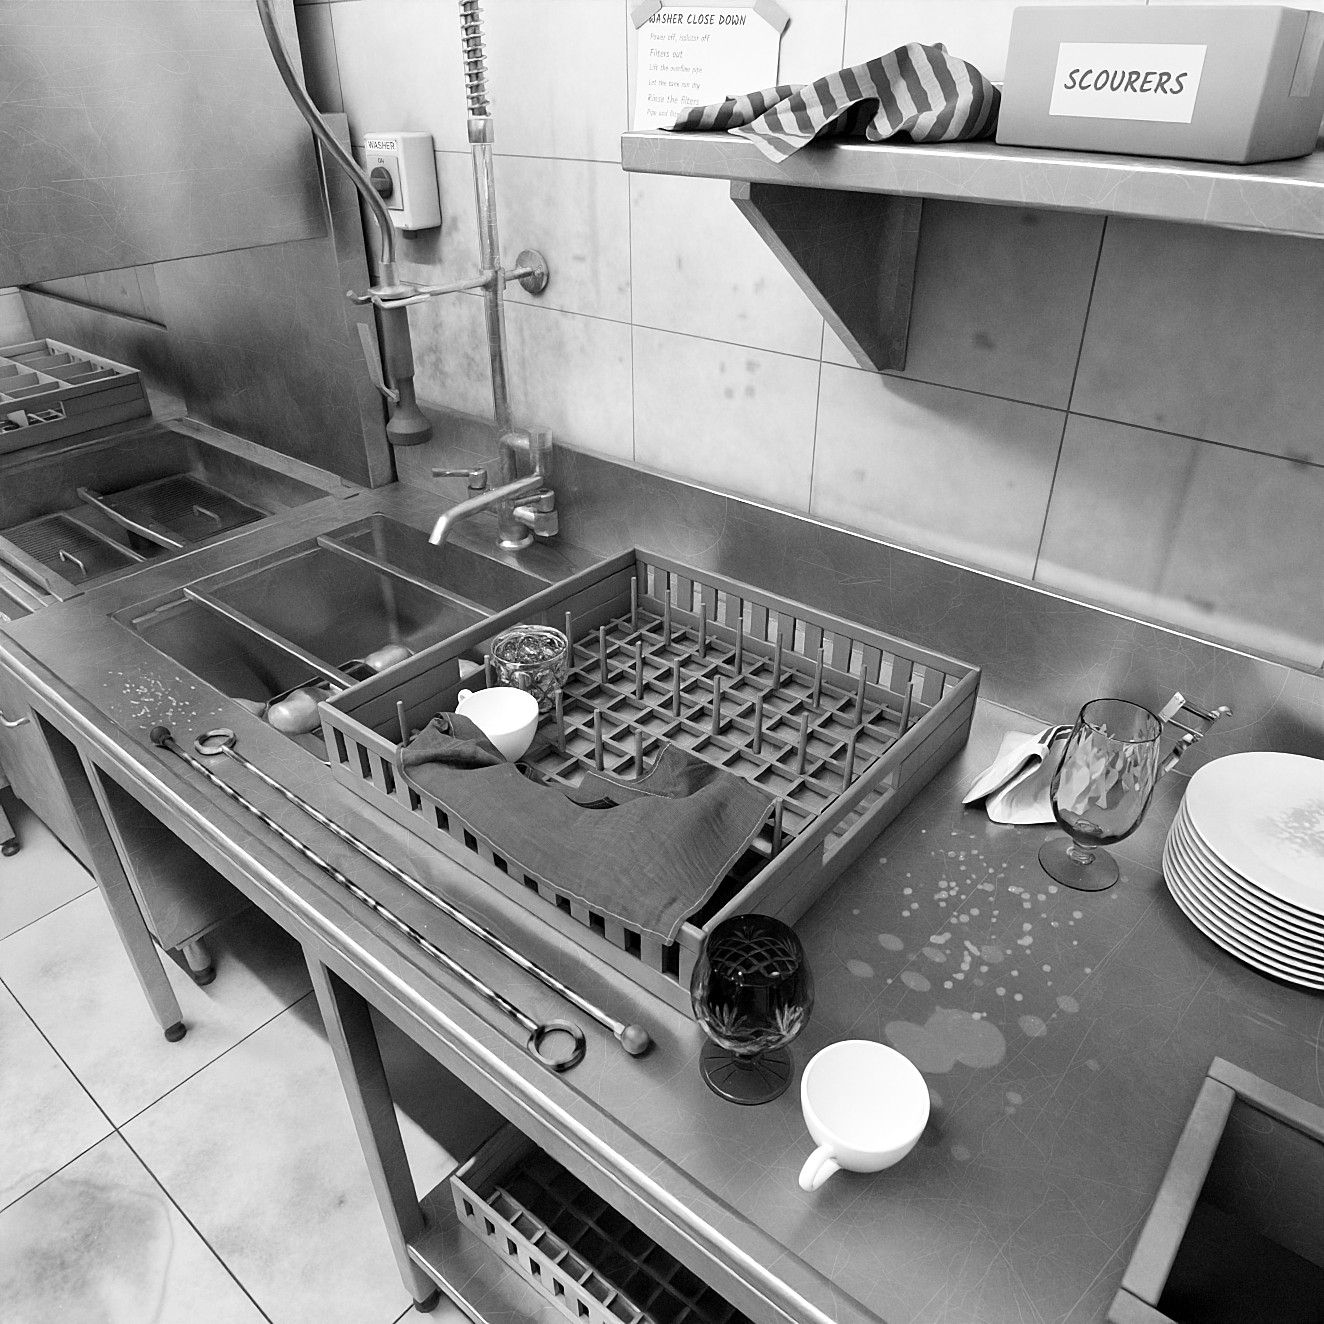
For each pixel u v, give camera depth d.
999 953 0.850
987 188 0.663
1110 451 1.002
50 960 1.916
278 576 1.561
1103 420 0.994
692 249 1.226
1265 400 0.892
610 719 1.142
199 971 1.852
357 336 1.643
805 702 1.164
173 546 1.695
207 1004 1.832
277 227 1.478
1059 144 0.688
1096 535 1.048
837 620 1.155
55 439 2.008
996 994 0.812
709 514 1.349
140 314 2.259
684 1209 0.637
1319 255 0.820
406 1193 1.226
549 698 1.130
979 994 0.812
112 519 1.916
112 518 1.824
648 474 1.391
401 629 1.764
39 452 1.945
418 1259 1.253
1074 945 0.857
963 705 1.054
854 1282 0.617
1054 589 1.085
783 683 1.207
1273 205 0.563
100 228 1.288
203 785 1.045
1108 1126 0.708
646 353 1.342
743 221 1.164
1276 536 0.933
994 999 0.808
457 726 1.003
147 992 1.682
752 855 0.948
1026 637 1.118
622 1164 0.665
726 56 1.086
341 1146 1.591
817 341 1.167
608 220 1.290
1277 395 0.884
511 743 1.016
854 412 1.175
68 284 2.452
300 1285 1.402
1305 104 0.657
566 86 1.244
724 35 1.077
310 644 1.646
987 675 1.171
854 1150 0.632
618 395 1.407
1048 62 0.672
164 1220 1.479
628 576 1.331
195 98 1.324
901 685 1.135
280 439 1.912
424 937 0.854
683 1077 0.746
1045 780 1.001
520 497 1.435
